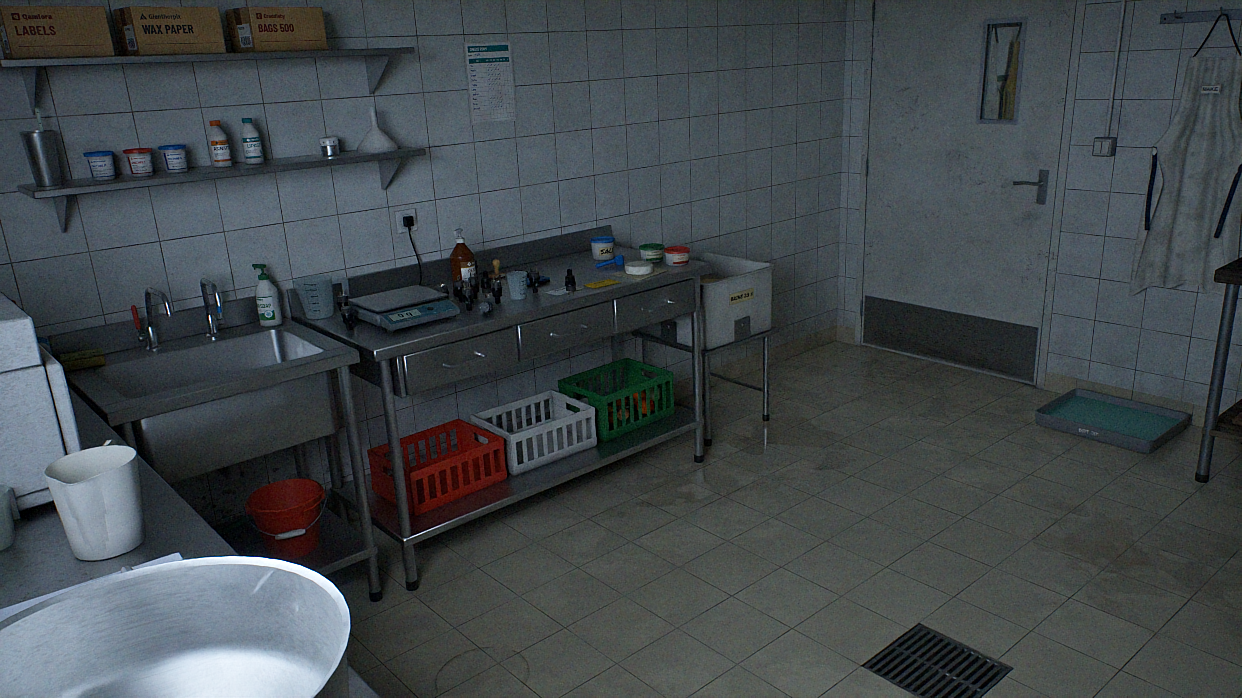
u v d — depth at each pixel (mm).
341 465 3590
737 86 4592
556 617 2995
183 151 2870
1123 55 4062
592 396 3796
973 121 4631
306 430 2882
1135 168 4129
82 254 2873
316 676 735
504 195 3826
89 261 2889
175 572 749
